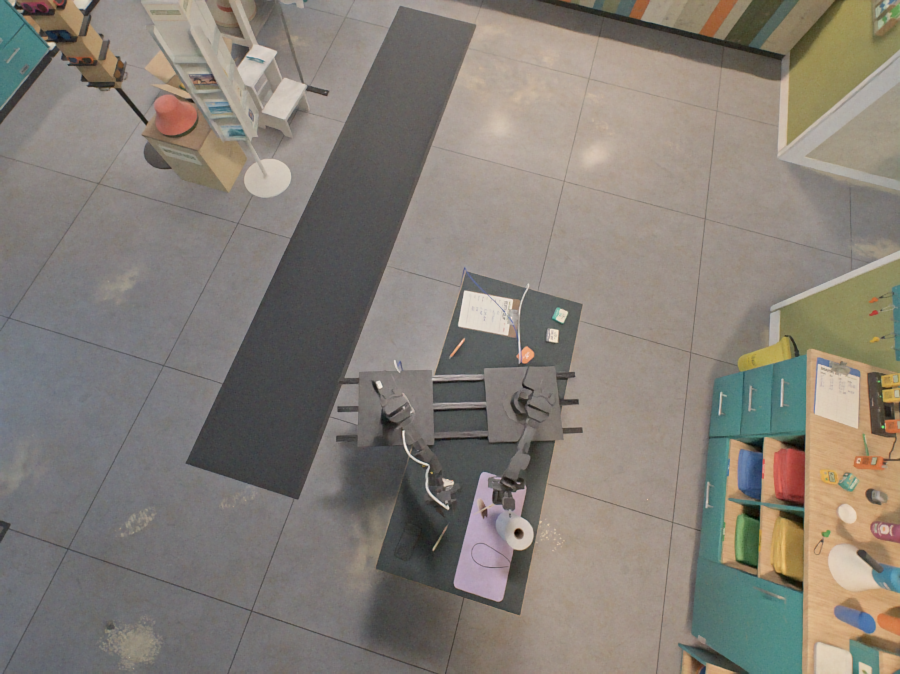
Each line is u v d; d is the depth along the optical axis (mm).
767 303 3320
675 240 3468
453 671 2487
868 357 2426
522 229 3447
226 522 2690
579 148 3727
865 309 2531
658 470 2890
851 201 3658
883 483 2048
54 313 3077
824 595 1885
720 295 3326
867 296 2542
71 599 2528
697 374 3116
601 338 3176
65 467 2756
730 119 3897
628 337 3186
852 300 2634
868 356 2428
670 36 4205
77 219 3323
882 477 2057
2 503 2676
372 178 3542
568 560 2695
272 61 3355
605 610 2615
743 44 4118
